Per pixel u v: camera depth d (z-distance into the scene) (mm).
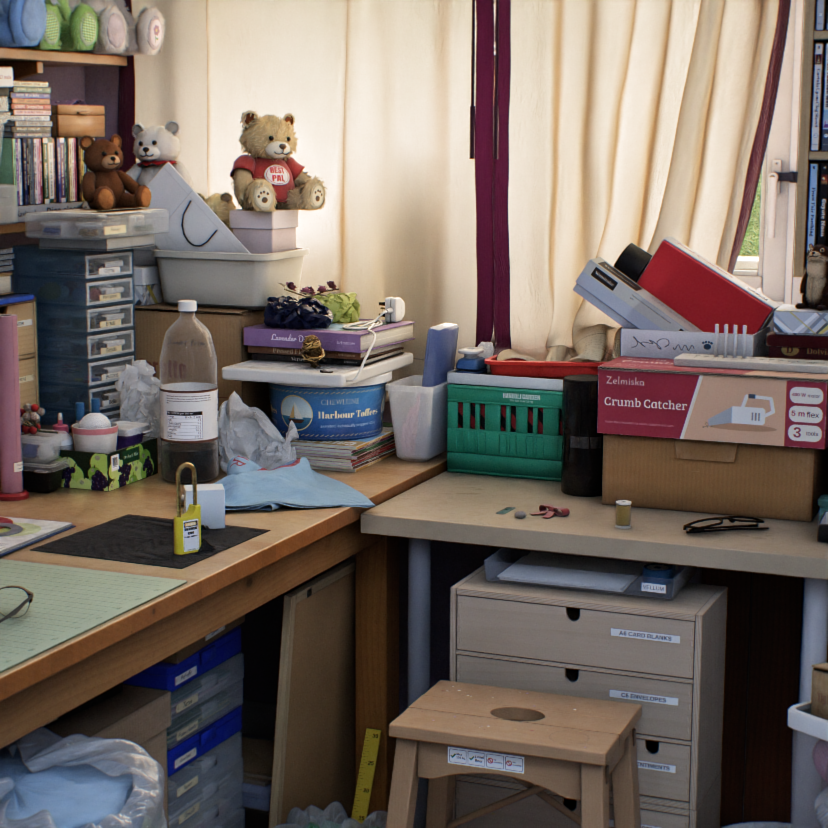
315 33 3487
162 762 2667
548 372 3237
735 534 2830
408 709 2673
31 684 2087
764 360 2970
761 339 3099
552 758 2522
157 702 2631
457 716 2642
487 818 2888
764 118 3135
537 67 3303
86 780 2205
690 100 3144
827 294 3009
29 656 2098
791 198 3417
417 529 2932
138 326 3403
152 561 2562
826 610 2750
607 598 2785
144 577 2464
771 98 3138
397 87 3430
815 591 2741
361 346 3211
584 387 3076
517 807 2864
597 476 3106
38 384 3252
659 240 3208
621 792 2685
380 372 3283
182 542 2598
